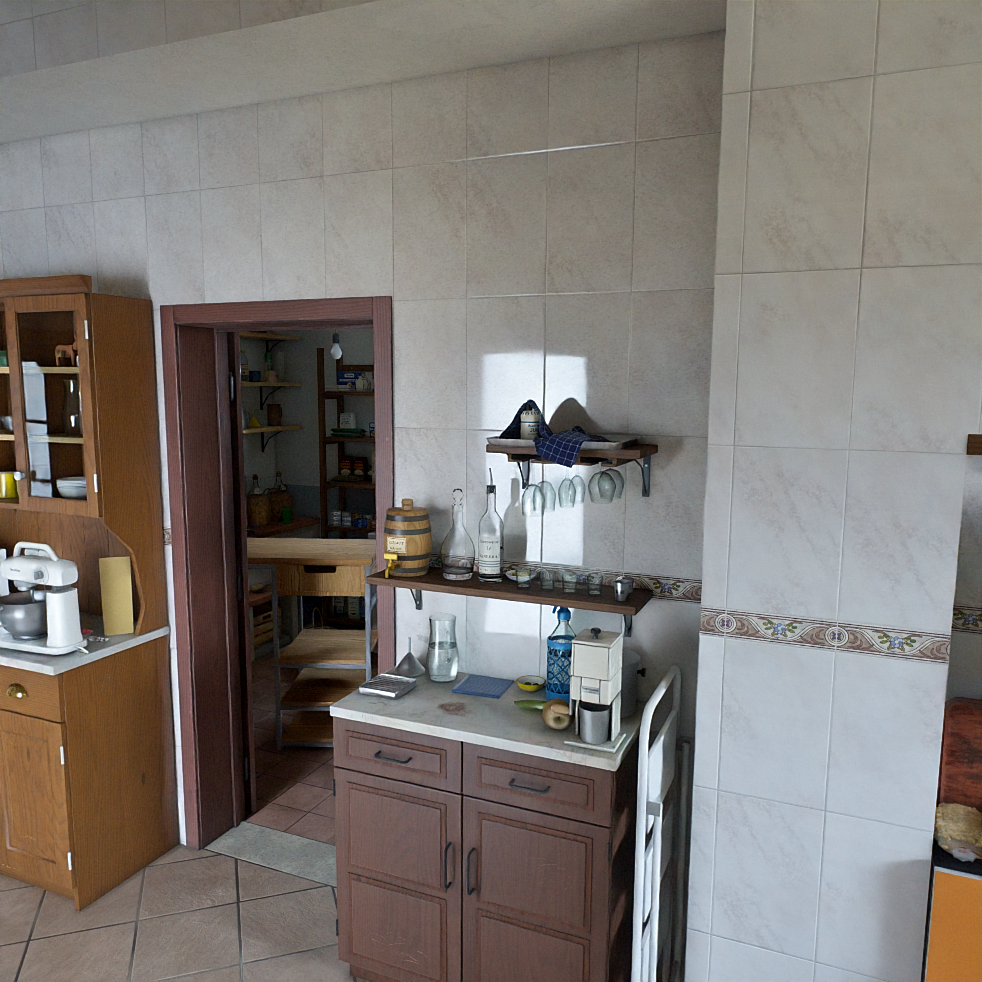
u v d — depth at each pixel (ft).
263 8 6.948
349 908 8.126
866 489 6.154
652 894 6.764
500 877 7.371
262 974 8.471
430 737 7.511
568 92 7.607
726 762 6.839
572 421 7.990
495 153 7.959
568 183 7.713
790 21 5.965
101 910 9.478
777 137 6.094
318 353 19.001
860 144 5.886
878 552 6.176
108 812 9.737
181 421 9.942
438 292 8.383
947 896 6.148
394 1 6.535
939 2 5.593
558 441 7.076
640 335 7.625
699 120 7.187
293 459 20.778
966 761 6.865
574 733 7.215
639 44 7.306
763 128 6.124
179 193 9.528
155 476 10.081
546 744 7.068
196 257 9.546
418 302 8.487
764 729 6.680
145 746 10.200
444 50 7.496
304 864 10.402
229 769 11.101
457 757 7.423
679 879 7.933
